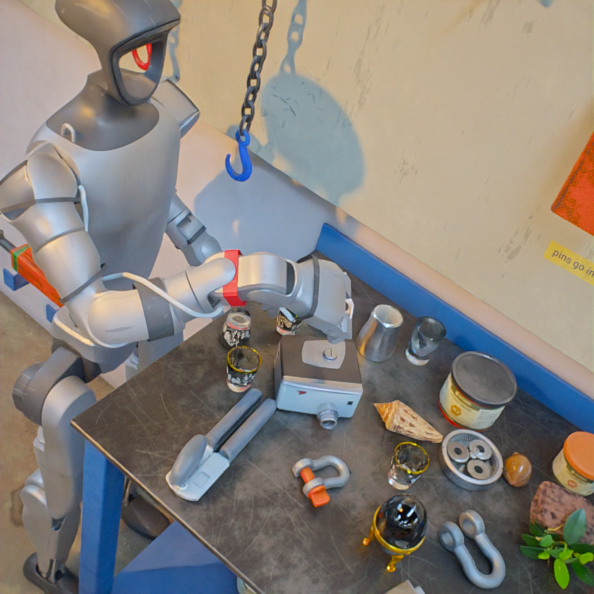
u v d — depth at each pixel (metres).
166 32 0.891
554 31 0.868
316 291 0.898
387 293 1.256
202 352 1.077
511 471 1.027
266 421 0.995
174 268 1.615
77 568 1.656
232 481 0.933
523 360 1.149
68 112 0.926
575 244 0.973
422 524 0.841
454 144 1.014
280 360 1.035
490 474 1.033
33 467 1.808
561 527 0.933
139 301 0.848
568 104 0.896
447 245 1.097
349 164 1.139
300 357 1.040
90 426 0.943
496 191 1.008
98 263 0.879
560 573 0.931
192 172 1.436
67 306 0.866
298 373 1.015
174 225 1.264
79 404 1.155
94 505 1.082
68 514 1.361
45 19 1.495
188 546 1.419
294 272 0.895
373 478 0.987
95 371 1.193
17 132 1.748
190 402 1.007
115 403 0.977
